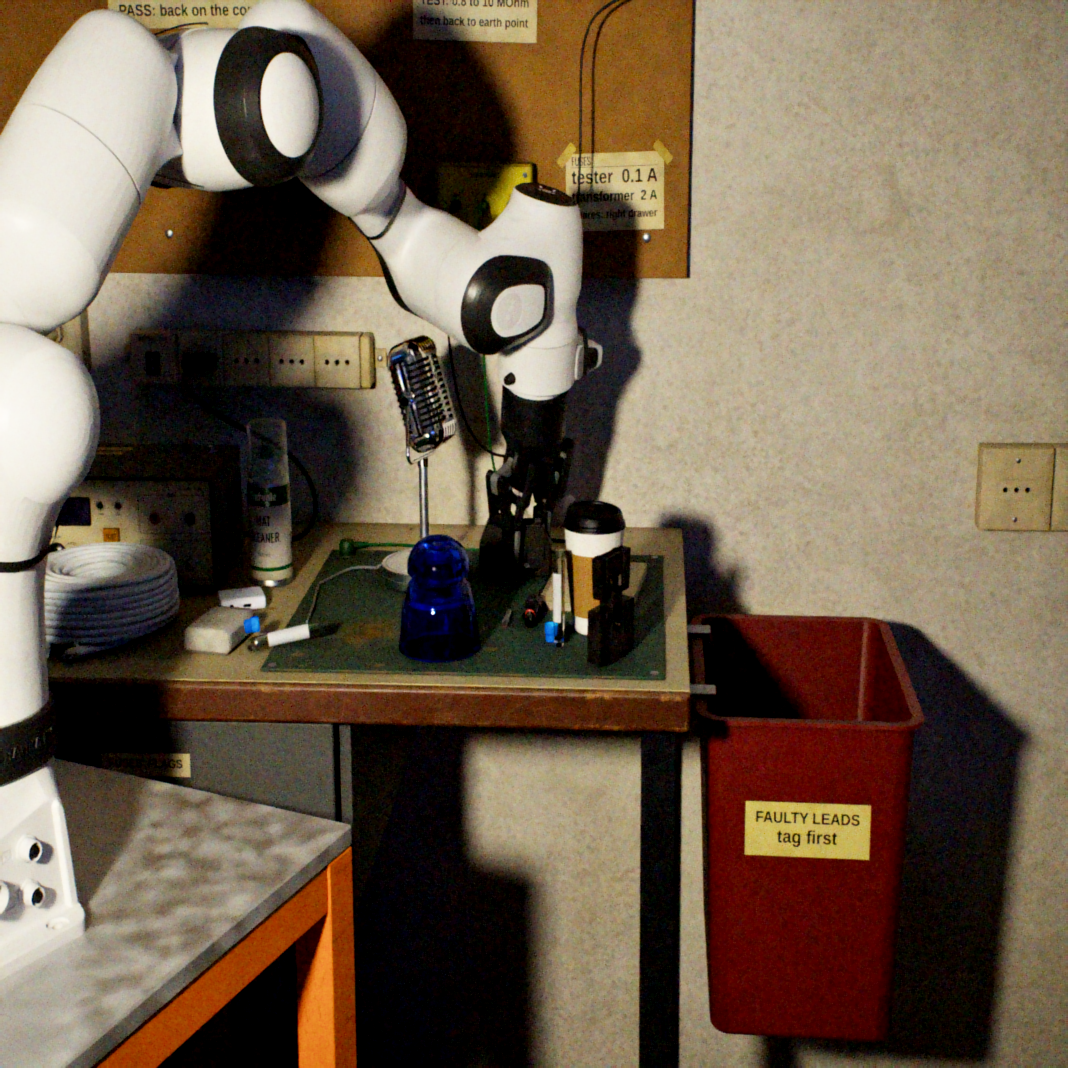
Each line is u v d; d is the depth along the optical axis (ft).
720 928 5.842
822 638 6.569
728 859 5.772
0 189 4.160
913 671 6.992
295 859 4.648
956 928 7.213
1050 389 6.711
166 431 7.022
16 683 4.183
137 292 6.909
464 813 7.279
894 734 5.617
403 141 5.164
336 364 6.799
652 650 5.571
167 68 4.438
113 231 4.304
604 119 6.563
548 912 7.345
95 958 4.188
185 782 5.477
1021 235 6.597
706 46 6.536
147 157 4.377
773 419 6.817
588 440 6.892
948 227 6.610
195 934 4.284
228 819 4.883
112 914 4.386
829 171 6.598
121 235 4.353
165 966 4.145
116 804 4.987
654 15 6.470
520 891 7.335
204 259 6.799
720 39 6.527
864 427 6.796
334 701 5.324
